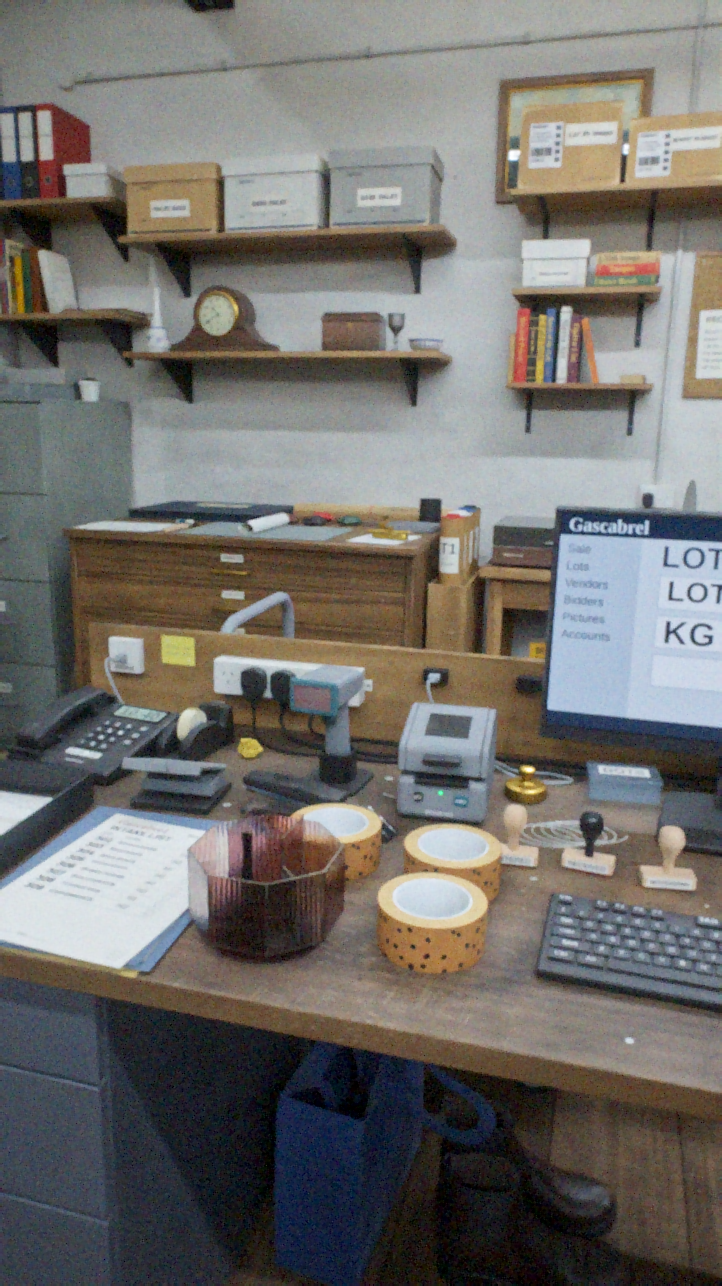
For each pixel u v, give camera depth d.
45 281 3.499
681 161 2.784
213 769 1.256
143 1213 1.075
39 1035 0.961
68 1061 0.958
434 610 2.938
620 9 2.988
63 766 1.270
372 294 3.404
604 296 3.057
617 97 3.027
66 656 3.443
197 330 3.426
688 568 1.180
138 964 0.891
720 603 1.175
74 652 3.493
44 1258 1.034
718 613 1.178
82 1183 0.992
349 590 2.833
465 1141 1.407
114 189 3.383
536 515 3.421
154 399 3.731
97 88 3.511
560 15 3.038
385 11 3.179
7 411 3.197
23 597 3.349
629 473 3.299
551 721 1.261
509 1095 1.771
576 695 1.246
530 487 3.404
